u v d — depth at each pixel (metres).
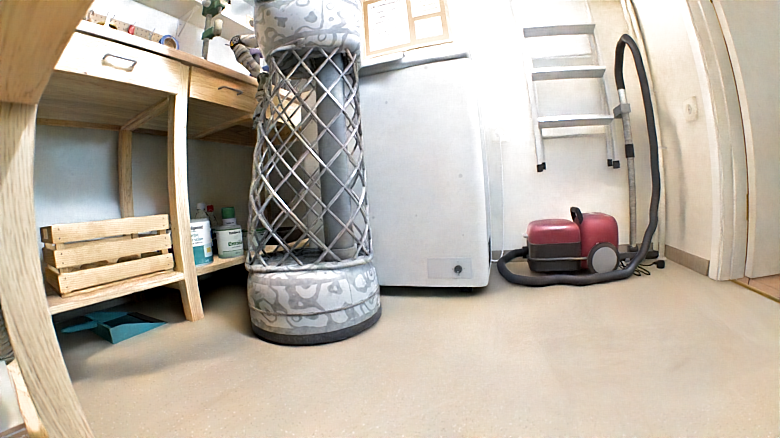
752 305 0.458
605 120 1.134
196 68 0.848
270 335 0.712
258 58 1.247
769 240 0.551
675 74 0.845
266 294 0.710
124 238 0.865
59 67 0.422
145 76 0.672
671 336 0.486
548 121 1.216
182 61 0.790
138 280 0.719
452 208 0.971
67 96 0.570
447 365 0.581
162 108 0.869
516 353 0.588
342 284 0.740
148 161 1.141
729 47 0.568
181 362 0.580
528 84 1.267
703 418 0.246
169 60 0.743
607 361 0.477
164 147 1.222
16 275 0.128
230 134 1.588
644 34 1.006
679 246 0.963
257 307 0.729
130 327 0.679
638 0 0.957
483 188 0.949
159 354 0.603
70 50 0.440
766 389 0.214
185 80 0.826
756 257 0.578
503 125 1.382
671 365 0.394
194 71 0.842
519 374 0.507
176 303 1.020
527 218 1.391
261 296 0.717
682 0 0.637
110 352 0.566
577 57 1.228
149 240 0.755
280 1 0.721
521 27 1.243
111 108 0.763
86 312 0.805
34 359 0.129
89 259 0.567
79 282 0.532
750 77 0.532
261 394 0.491
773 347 0.285
